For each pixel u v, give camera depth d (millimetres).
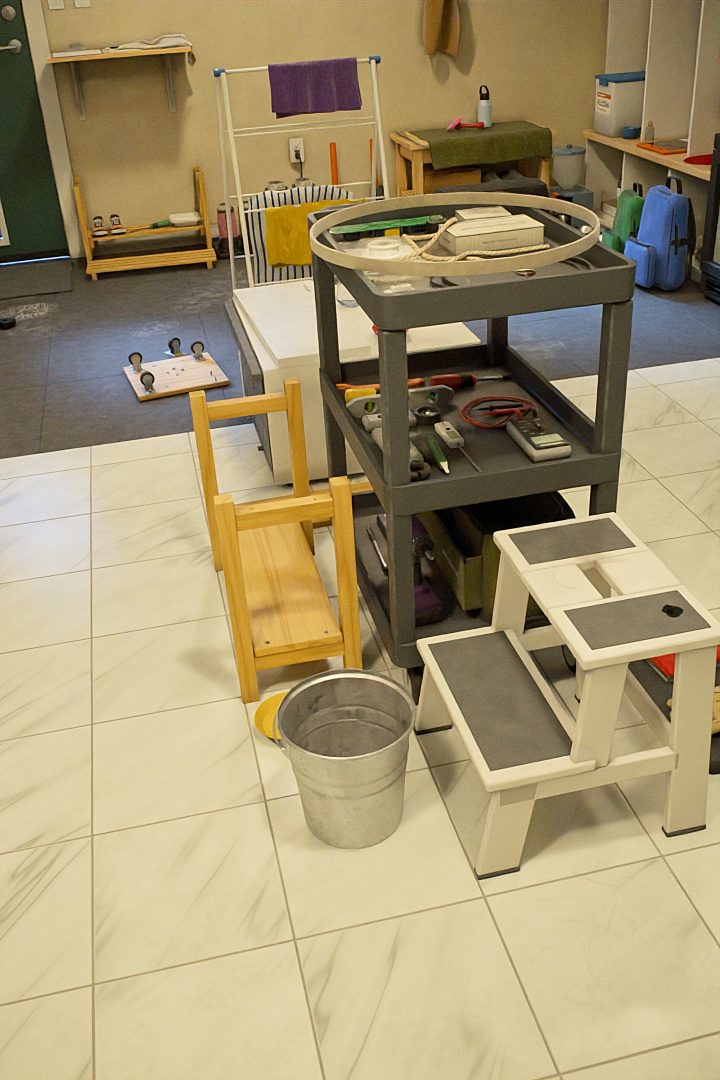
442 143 4967
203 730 1990
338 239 2055
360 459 1921
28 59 4778
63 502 2867
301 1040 1411
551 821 1735
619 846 1679
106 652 2233
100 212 5178
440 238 1946
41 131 4939
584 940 1526
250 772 1881
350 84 3390
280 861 1692
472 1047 1388
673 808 1657
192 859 1707
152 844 1741
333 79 3379
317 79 3368
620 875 1627
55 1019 1460
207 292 4572
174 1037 1426
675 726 1567
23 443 3238
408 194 5300
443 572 2118
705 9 4038
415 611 1998
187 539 2645
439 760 1880
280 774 1872
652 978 1464
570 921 1557
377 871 1663
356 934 1559
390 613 1904
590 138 4971
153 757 1930
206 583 2455
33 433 3302
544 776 1546
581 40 5292
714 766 1796
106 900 1642
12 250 5173
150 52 4572
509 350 2276
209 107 5053
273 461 2805
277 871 1674
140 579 2488
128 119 4997
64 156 5001
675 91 4605
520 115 5409
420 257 1898
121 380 3674
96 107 4940
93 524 2744
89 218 5180
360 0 4969
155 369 3689
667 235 4095
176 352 3873
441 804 1784
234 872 1678
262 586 2192
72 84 4868
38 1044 1427
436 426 2008
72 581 2497
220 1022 1442
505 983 1471
